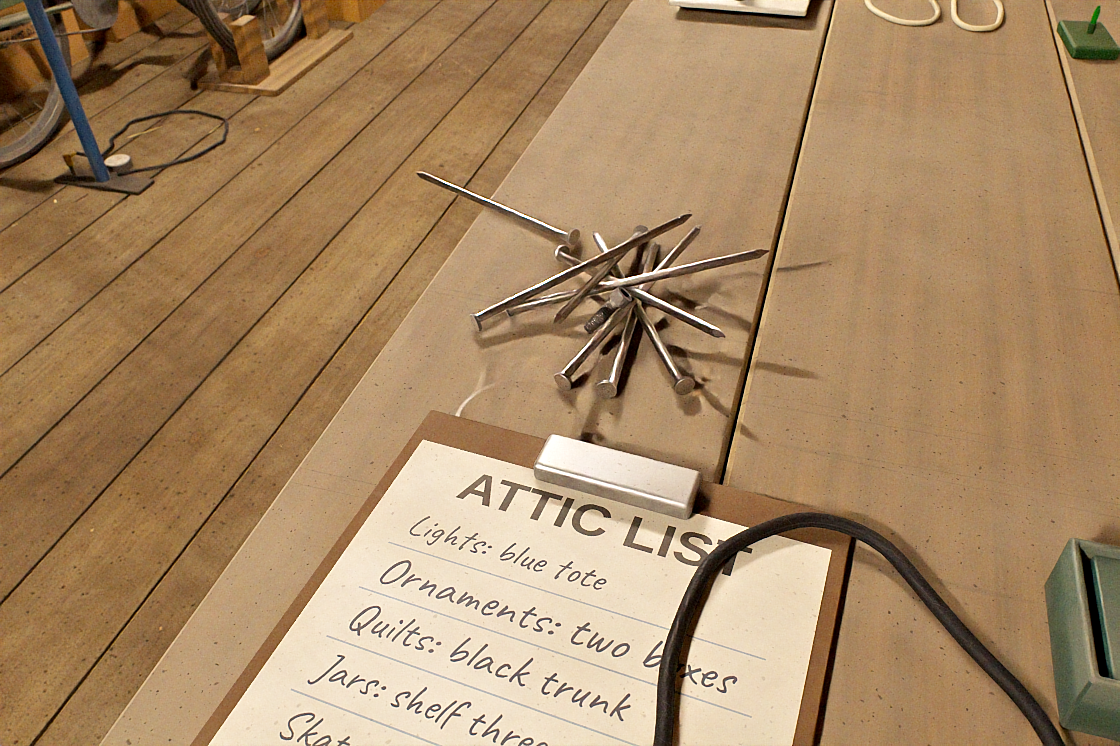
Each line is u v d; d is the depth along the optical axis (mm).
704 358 523
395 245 2065
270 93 2699
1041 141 712
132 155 2438
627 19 940
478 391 506
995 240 608
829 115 757
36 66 2801
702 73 830
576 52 2904
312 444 1584
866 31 897
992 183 665
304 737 350
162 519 1463
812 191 663
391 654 376
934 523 427
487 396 503
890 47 864
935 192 657
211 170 2362
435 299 574
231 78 2725
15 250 2090
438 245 2060
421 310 565
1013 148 705
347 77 2800
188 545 1427
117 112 2649
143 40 3086
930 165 688
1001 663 371
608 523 426
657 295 570
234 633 391
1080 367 508
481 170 2324
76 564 1399
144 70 2885
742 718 351
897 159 696
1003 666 363
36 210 2227
